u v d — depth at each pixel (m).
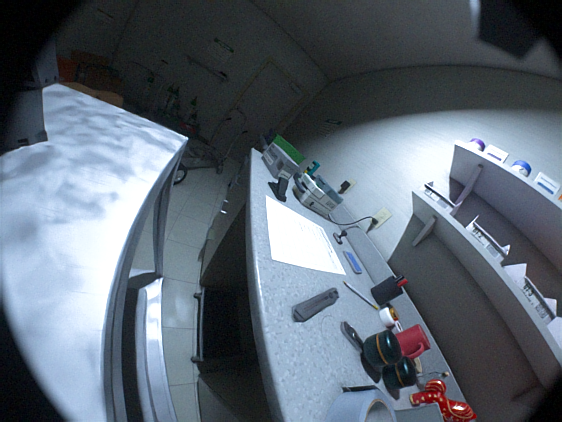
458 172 0.343
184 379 0.298
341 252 0.490
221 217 0.714
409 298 0.382
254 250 0.207
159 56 0.802
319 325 0.176
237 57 1.319
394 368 0.141
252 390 0.224
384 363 0.130
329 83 1.985
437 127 0.481
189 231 0.947
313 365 0.116
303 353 0.124
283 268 0.222
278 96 2.008
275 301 0.163
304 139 1.664
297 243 0.314
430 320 0.308
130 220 0.075
